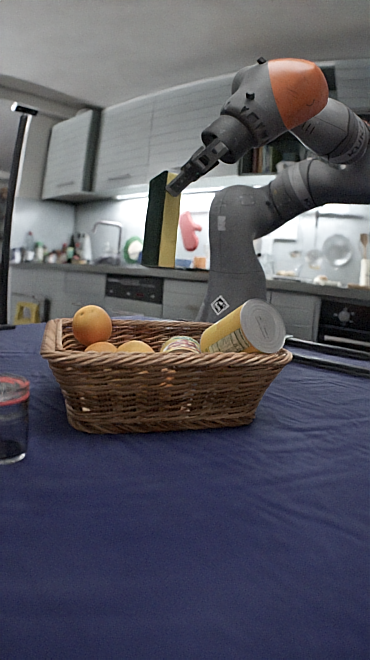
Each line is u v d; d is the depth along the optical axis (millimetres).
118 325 655
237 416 486
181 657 144
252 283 1034
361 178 767
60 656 133
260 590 201
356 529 263
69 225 3362
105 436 431
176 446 422
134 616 174
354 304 1381
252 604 188
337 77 1521
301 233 2074
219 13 1500
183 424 463
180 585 206
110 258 2502
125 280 2122
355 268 1956
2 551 211
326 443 443
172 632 164
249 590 202
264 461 395
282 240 2214
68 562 216
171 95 2221
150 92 2702
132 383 420
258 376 467
